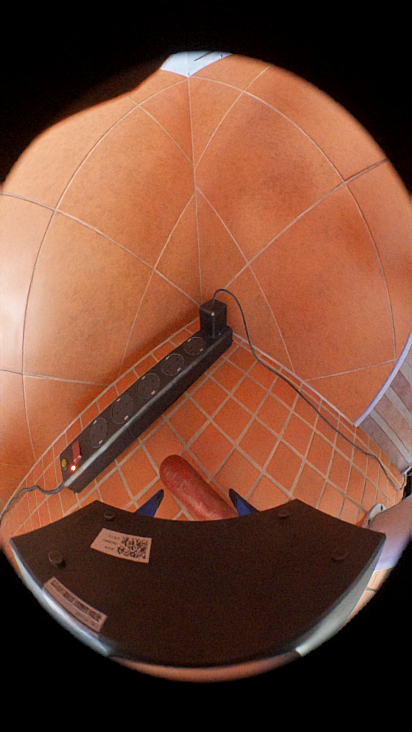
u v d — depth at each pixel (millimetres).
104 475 169
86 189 91
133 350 291
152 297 276
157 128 90
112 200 133
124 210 156
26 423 121
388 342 83
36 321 114
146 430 219
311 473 153
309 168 73
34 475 124
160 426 224
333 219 93
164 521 57
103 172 94
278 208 145
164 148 127
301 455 174
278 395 241
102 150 66
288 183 110
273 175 117
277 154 89
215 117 84
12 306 65
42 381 146
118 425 179
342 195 62
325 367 201
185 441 207
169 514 146
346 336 149
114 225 158
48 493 114
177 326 360
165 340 349
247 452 191
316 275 155
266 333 279
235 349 320
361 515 74
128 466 182
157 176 157
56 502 115
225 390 258
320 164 57
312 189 91
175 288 308
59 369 172
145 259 229
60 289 134
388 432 101
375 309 92
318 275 152
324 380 211
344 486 121
